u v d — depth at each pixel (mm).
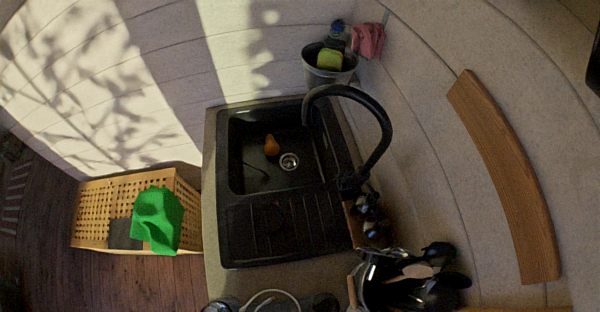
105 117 675
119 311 974
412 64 366
